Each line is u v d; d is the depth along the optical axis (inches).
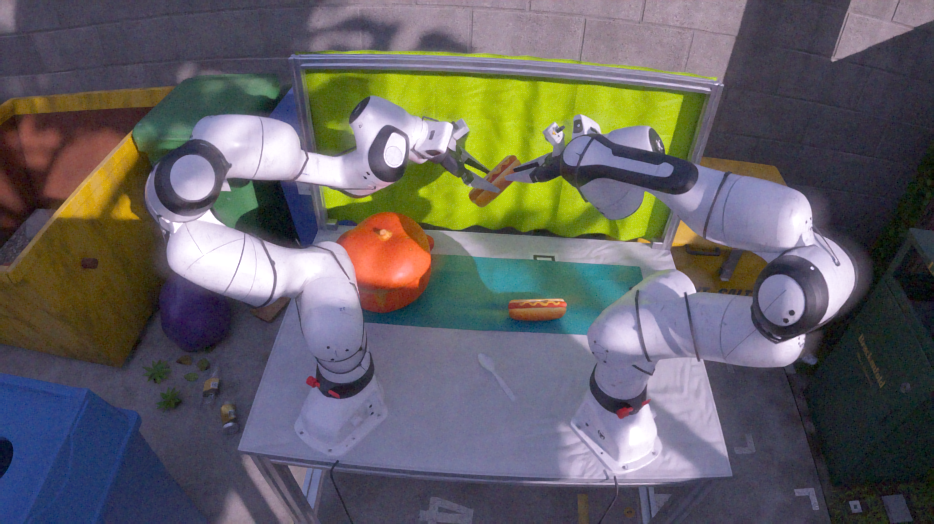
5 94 89.59
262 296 33.13
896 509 64.17
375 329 52.81
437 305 55.46
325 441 42.58
